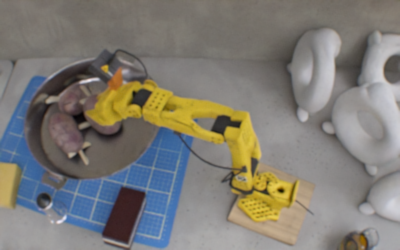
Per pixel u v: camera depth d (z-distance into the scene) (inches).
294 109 32.37
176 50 34.62
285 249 24.82
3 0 26.89
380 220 26.14
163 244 24.58
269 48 34.31
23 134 29.02
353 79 35.12
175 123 19.71
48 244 23.65
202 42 33.65
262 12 30.16
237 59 35.83
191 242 24.91
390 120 23.70
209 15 30.58
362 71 32.51
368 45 31.73
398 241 24.84
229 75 34.27
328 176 28.54
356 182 28.26
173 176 27.83
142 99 20.37
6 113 30.30
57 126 26.31
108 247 24.16
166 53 34.99
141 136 29.43
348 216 26.43
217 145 29.78
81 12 29.65
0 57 34.11
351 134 28.56
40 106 29.33
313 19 30.62
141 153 28.40
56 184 24.26
